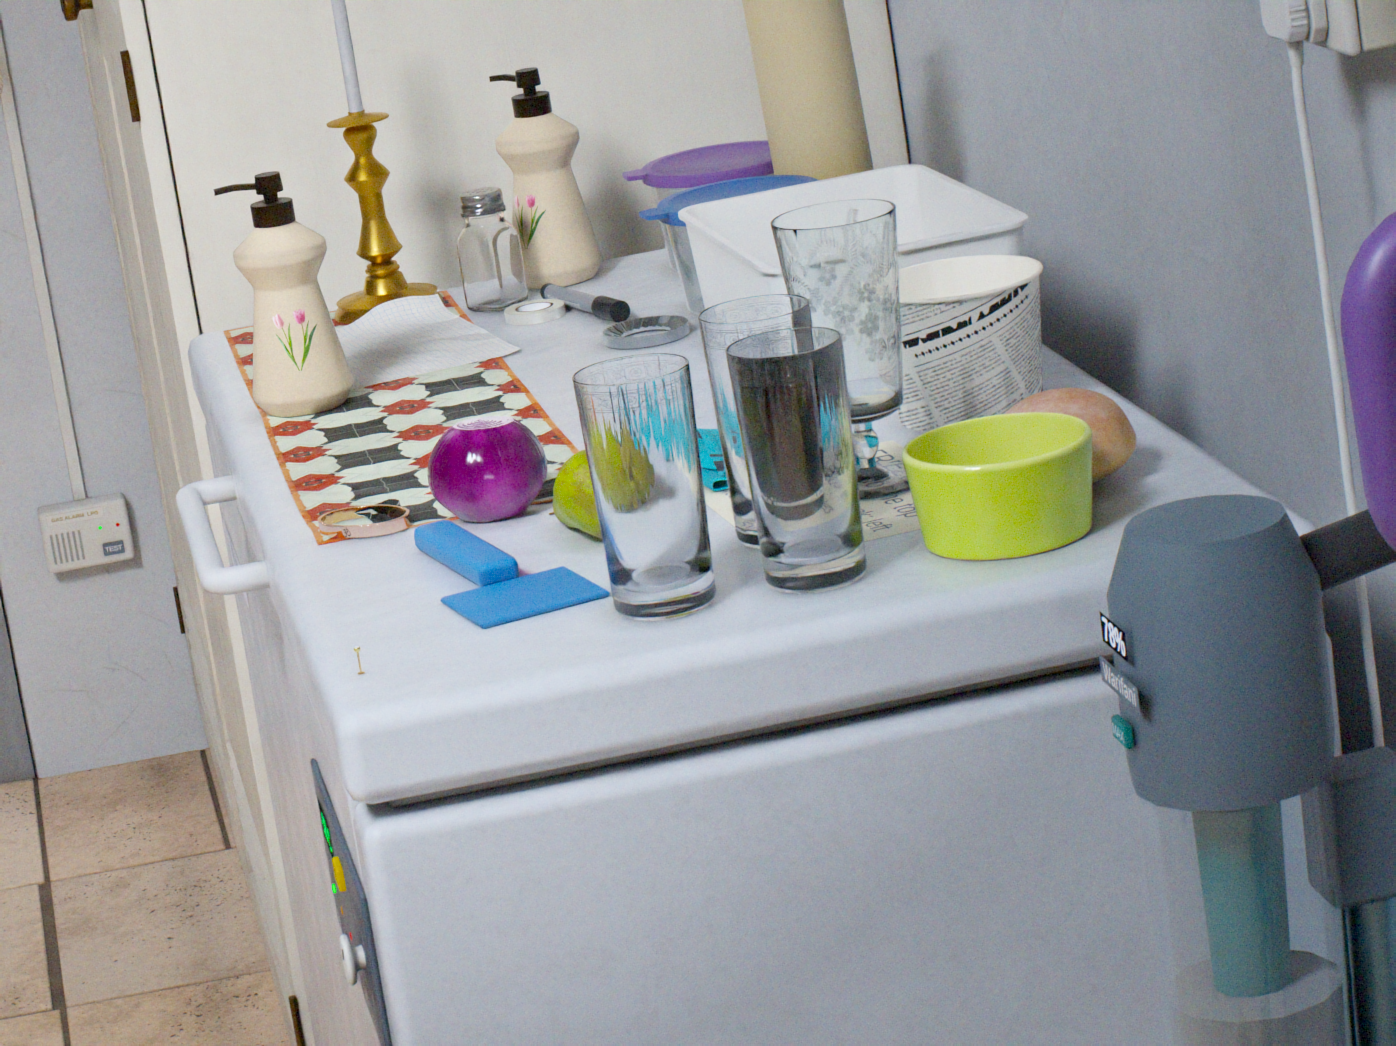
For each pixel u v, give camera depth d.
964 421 2.131
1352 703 2.236
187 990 3.843
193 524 2.510
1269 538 1.744
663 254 3.022
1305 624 1.746
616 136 3.113
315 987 2.896
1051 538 2.043
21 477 4.582
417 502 2.383
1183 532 1.757
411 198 3.104
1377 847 1.786
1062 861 2.023
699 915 2.007
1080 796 2.019
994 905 2.023
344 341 2.893
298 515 2.404
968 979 2.027
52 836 4.400
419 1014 2.000
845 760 2.003
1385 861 1.788
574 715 1.986
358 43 3.083
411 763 1.981
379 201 2.962
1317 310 2.191
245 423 2.683
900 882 2.016
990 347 2.312
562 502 2.214
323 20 3.078
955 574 2.035
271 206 2.662
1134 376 2.599
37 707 4.622
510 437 2.298
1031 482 2.031
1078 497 2.049
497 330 2.847
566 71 3.102
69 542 4.555
